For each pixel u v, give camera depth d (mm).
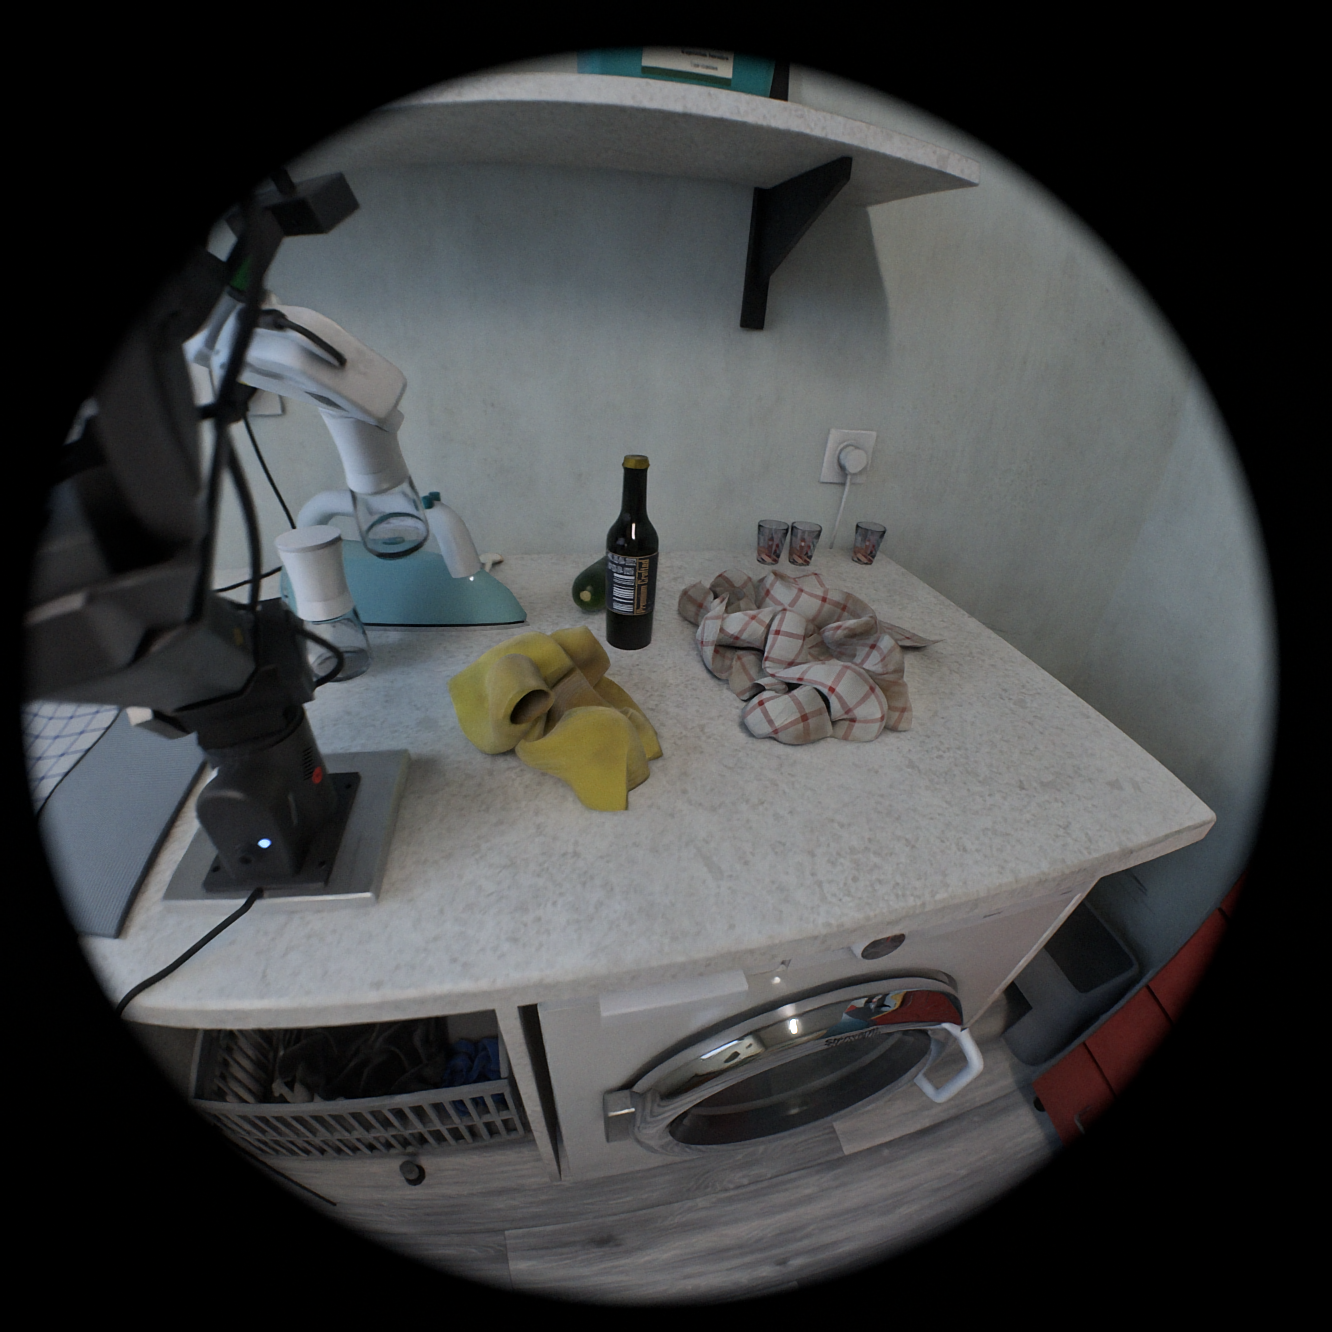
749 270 668
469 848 368
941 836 398
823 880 362
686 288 679
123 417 70
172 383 81
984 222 682
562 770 405
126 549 106
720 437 798
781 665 530
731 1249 759
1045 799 435
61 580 96
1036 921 576
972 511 956
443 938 312
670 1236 778
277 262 561
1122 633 1142
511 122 413
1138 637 1103
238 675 211
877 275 708
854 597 576
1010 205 669
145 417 73
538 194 587
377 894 327
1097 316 786
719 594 619
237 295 283
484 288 633
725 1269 729
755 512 876
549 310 663
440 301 631
